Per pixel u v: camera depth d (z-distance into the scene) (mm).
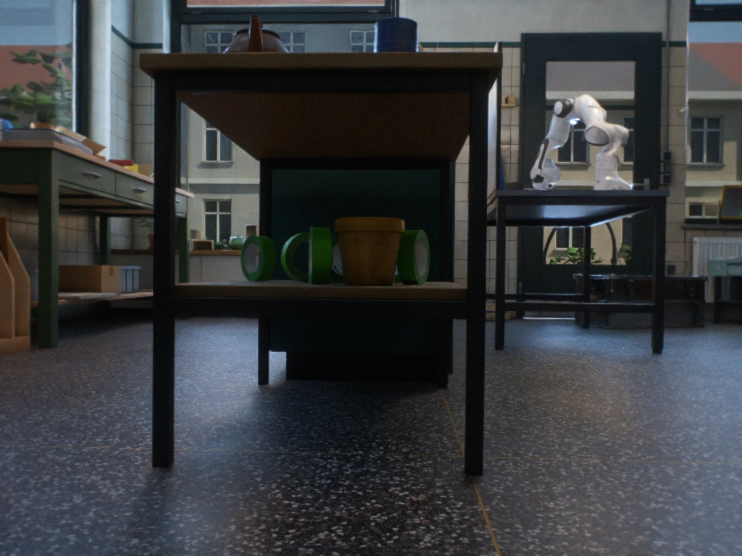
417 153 1869
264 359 1990
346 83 1116
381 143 1730
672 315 4336
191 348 2897
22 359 2482
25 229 3782
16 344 2680
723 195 5087
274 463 1177
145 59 1111
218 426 1451
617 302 4188
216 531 866
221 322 4376
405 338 2064
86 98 4841
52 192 2830
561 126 3716
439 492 1031
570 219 4150
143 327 3925
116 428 1422
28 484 1046
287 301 1127
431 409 1660
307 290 1155
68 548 808
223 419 1520
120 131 5041
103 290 3554
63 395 1786
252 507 956
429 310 1116
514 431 1438
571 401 1787
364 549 816
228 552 802
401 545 829
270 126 1543
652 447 1317
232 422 1491
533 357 2725
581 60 5079
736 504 993
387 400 1770
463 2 5127
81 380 2030
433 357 2063
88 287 3540
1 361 2422
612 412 1650
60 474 1099
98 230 4695
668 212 5084
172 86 1130
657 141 5067
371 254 1252
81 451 1239
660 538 861
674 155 5075
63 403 1679
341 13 5341
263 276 1625
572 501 998
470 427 1117
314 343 2078
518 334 3761
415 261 1324
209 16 5391
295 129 1573
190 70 1119
